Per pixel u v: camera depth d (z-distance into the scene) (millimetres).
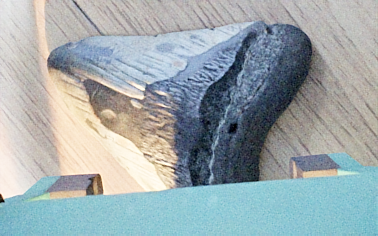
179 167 210
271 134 216
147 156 218
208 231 56
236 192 69
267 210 62
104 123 226
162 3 228
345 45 204
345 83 205
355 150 205
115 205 67
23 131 256
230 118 195
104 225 60
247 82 196
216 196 68
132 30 233
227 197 67
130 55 222
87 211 66
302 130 211
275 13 212
